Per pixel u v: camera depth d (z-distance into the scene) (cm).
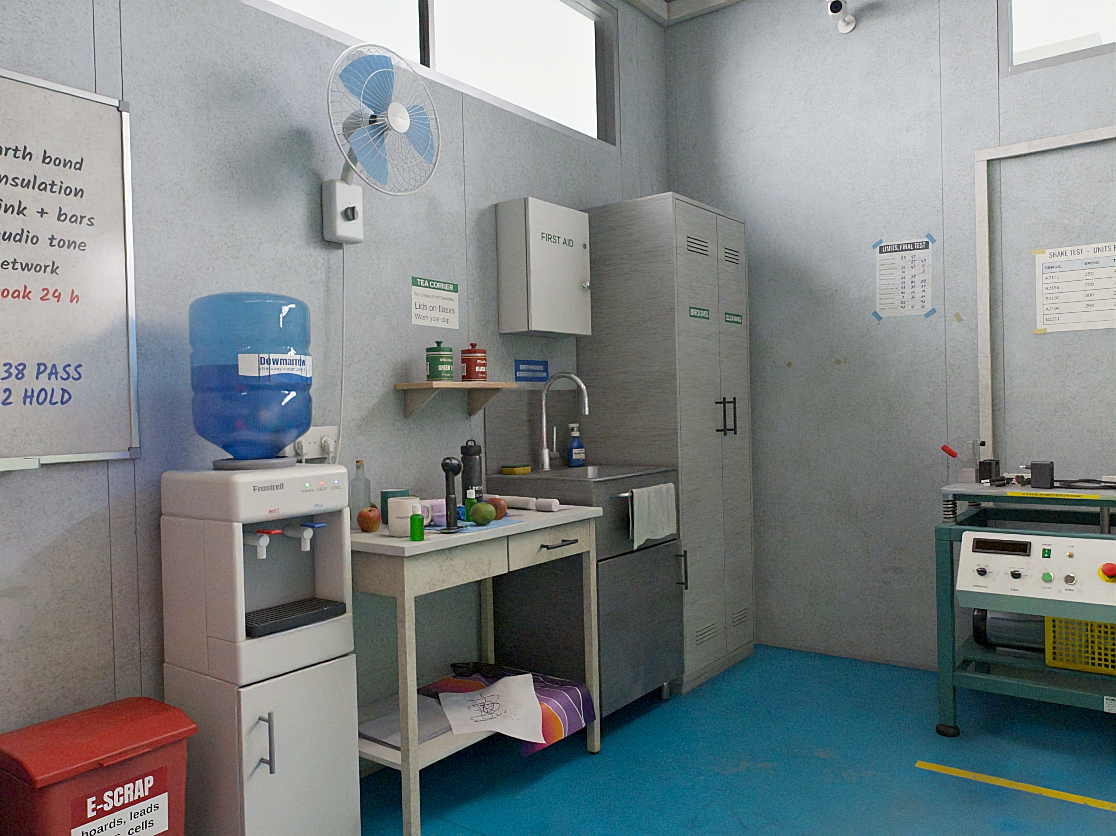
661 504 287.0
